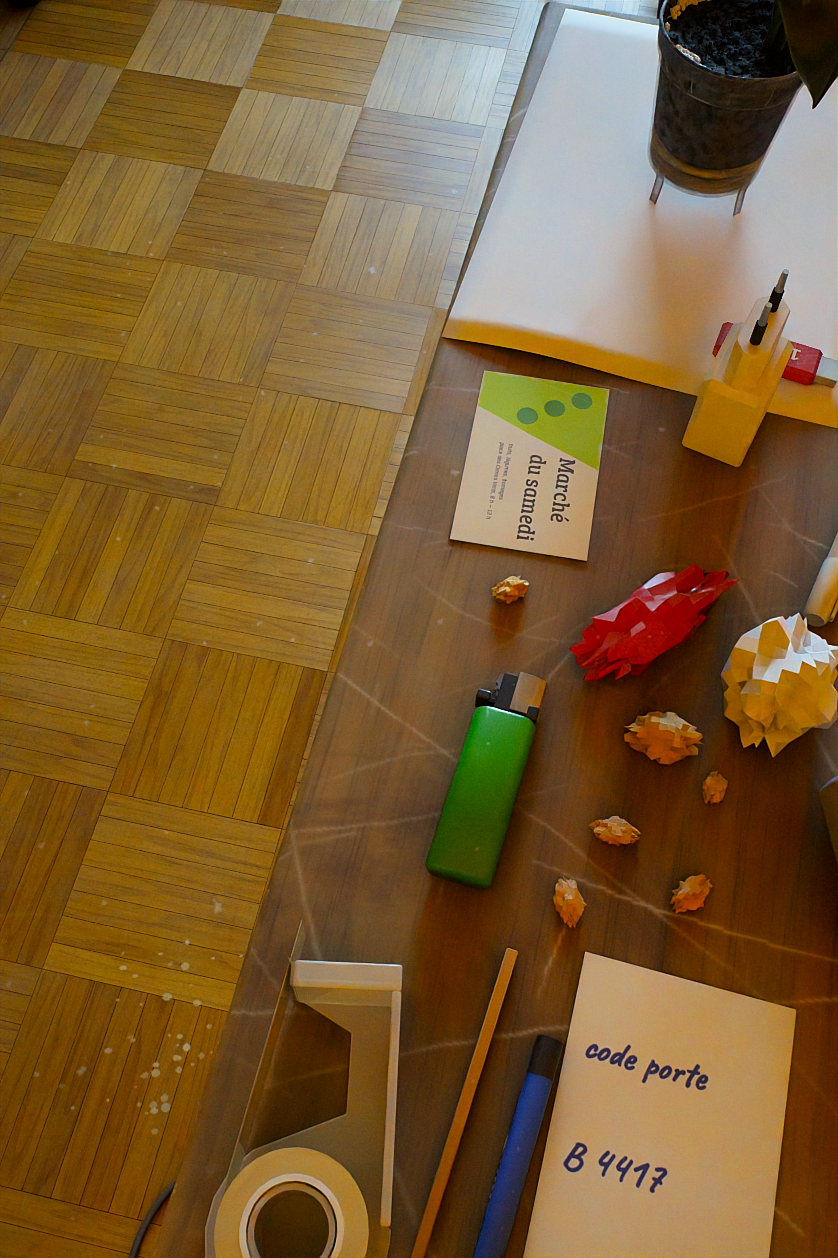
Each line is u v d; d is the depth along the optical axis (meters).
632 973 0.391
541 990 0.388
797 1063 0.378
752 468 0.495
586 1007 0.385
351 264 1.564
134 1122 1.043
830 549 0.475
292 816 0.417
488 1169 0.361
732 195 0.575
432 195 1.631
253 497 1.376
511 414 0.506
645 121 0.600
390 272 1.558
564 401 0.510
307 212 1.610
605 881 0.406
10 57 1.760
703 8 0.524
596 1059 0.377
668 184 0.578
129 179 1.636
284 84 1.742
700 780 0.425
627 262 0.550
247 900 1.143
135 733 1.227
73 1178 1.021
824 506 0.486
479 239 0.558
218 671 1.264
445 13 1.832
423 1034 0.381
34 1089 1.055
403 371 1.475
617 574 0.468
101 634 1.284
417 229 1.598
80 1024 1.083
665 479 0.491
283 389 1.457
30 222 1.591
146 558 1.332
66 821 1.179
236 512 1.365
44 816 1.181
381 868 0.407
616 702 0.440
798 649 0.428
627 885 0.406
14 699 1.243
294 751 1.220
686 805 0.421
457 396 0.511
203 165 1.652
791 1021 0.384
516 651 0.450
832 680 0.431
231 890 1.147
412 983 0.388
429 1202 0.353
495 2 1.848
